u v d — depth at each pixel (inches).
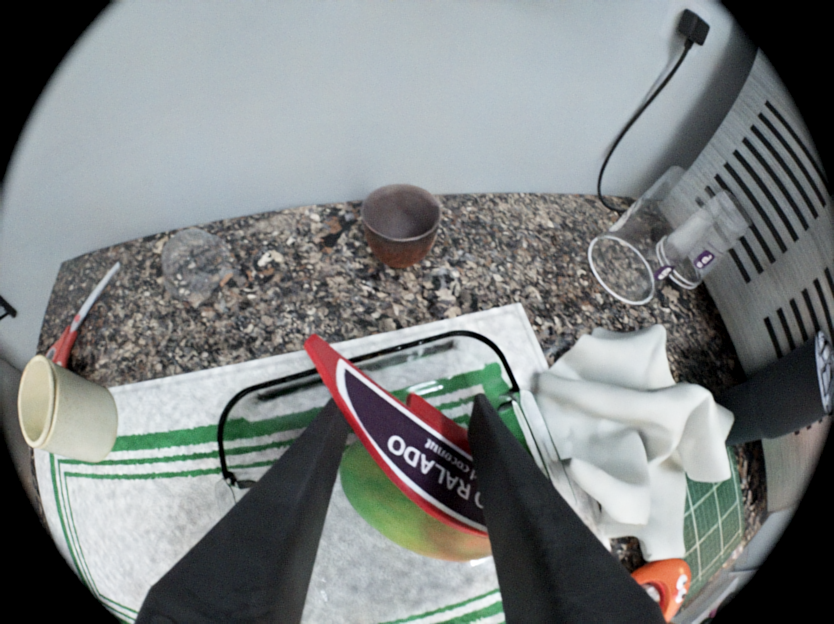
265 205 13.79
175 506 7.55
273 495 2.00
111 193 10.03
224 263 12.41
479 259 13.47
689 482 9.01
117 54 5.15
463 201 15.16
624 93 10.61
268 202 13.67
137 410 8.86
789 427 5.60
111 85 6.05
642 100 10.87
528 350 11.42
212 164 10.95
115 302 10.97
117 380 9.38
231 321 11.17
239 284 11.97
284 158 11.76
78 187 8.78
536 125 12.26
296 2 6.42
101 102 6.35
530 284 13.07
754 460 9.27
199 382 9.75
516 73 9.90
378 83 9.71
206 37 6.42
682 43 7.56
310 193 13.82
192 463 8.39
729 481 8.83
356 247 13.26
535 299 12.73
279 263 12.60
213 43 6.72
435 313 12.05
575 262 13.94
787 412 5.71
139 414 8.81
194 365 10.18
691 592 6.31
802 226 6.19
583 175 15.43
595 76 9.93
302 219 13.84
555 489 2.32
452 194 15.35
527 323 11.96
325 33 7.64
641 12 6.79
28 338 16.64
